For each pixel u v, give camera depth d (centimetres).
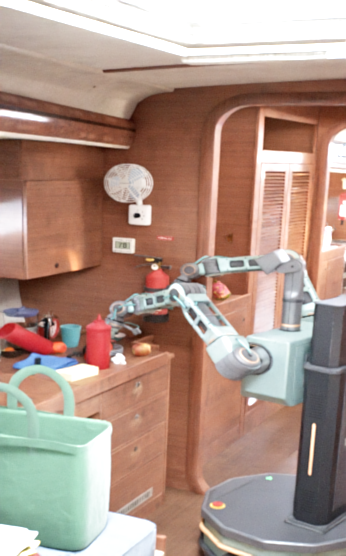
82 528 161.4
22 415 175.9
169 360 296.1
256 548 242.9
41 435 175.7
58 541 162.6
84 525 161.6
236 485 280.1
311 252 434.4
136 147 301.7
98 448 162.5
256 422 404.9
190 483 321.7
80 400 243.5
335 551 242.7
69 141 247.5
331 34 124.3
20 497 162.6
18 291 338.8
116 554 163.6
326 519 246.9
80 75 224.1
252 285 370.8
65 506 159.9
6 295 327.5
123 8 113.7
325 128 418.2
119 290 318.2
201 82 270.2
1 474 162.8
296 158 396.6
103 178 310.6
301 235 421.3
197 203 295.8
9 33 151.4
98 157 305.6
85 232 305.7
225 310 342.9
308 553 239.8
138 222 304.2
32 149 269.9
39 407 225.0
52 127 228.6
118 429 269.9
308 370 238.6
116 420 267.7
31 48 174.9
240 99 279.2
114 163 307.2
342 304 232.3
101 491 166.6
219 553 253.3
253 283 371.6
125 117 295.5
